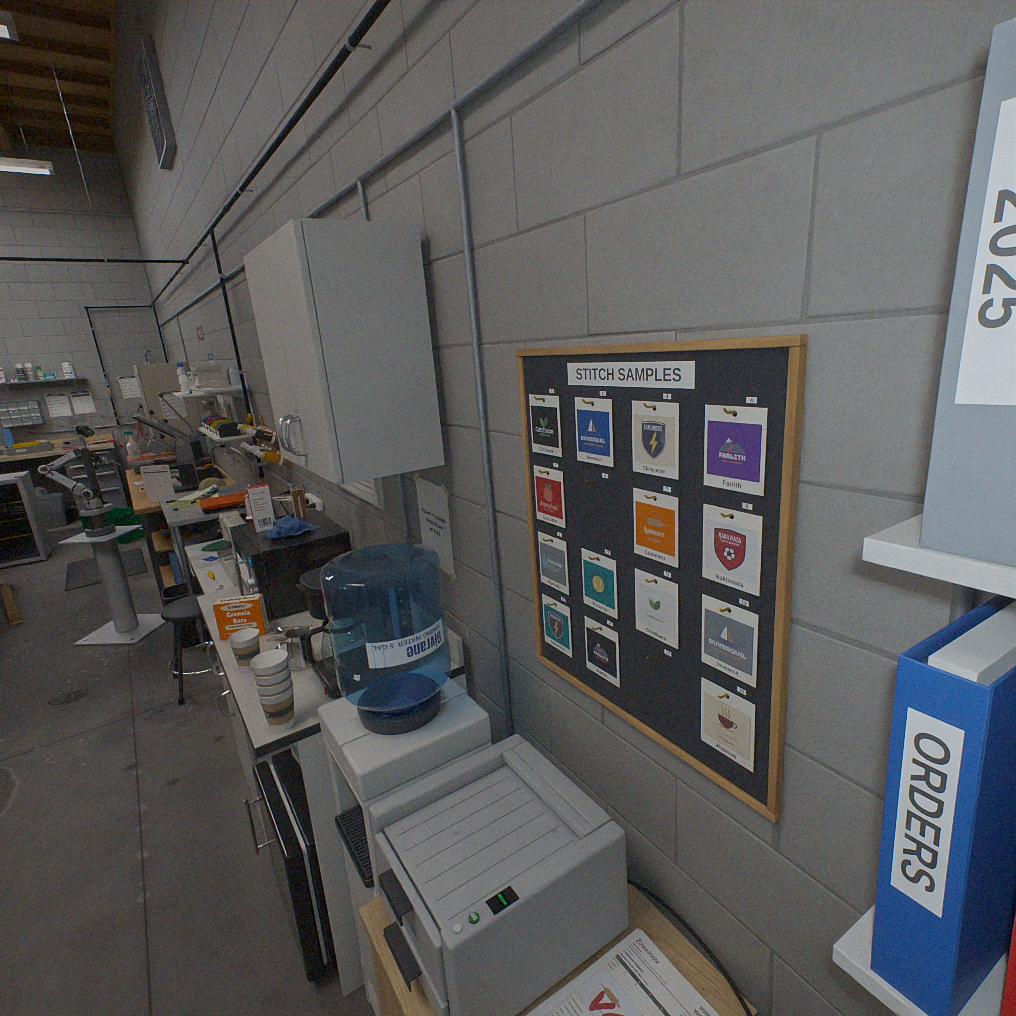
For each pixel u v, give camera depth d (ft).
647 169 2.961
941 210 2.018
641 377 3.212
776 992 3.433
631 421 3.346
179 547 12.447
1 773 9.726
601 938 3.788
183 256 16.344
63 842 8.207
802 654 2.804
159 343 26.998
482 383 4.652
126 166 23.036
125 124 20.264
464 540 5.568
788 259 2.467
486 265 4.302
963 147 1.943
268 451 11.048
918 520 1.532
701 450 2.981
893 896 1.612
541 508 4.245
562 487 3.990
